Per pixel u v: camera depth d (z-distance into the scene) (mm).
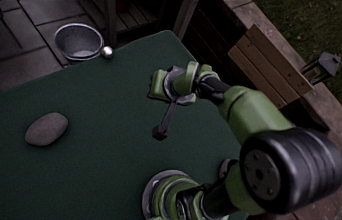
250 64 1008
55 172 524
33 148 526
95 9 1630
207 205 277
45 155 530
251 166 159
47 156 531
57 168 529
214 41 1419
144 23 1546
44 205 489
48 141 518
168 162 647
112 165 582
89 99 630
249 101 182
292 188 124
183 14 1090
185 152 681
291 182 124
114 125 628
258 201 156
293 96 947
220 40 1372
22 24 1359
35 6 1445
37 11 1436
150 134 660
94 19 1589
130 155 612
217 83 249
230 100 198
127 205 557
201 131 735
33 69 1275
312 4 3234
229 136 771
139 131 651
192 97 385
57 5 1515
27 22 1377
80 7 1584
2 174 481
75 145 566
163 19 1739
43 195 496
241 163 174
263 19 1219
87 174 550
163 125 362
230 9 1141
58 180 520
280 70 929
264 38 906
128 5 1512
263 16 1232
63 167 535
